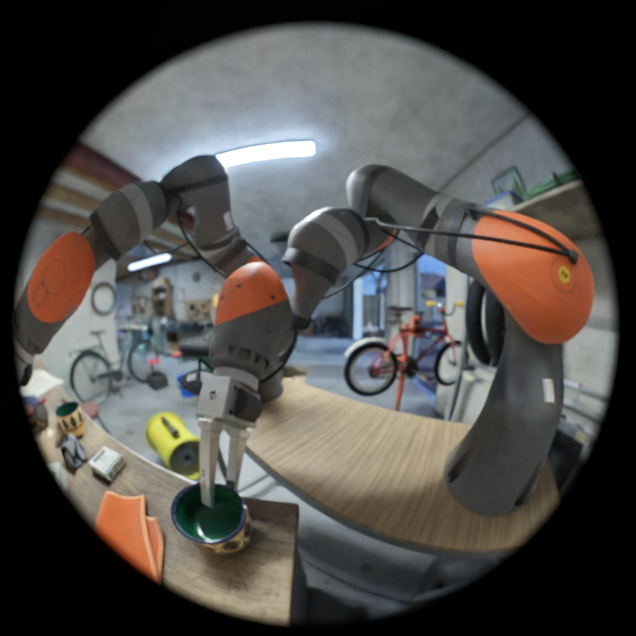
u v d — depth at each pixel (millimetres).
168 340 3782
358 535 515
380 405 2021
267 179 1510
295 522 143
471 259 192
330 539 504
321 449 355
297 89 461
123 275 3597
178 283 3919
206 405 183
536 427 92
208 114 517
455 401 821
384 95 451
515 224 108
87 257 113
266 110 622
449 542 75
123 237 178
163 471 171
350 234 305
